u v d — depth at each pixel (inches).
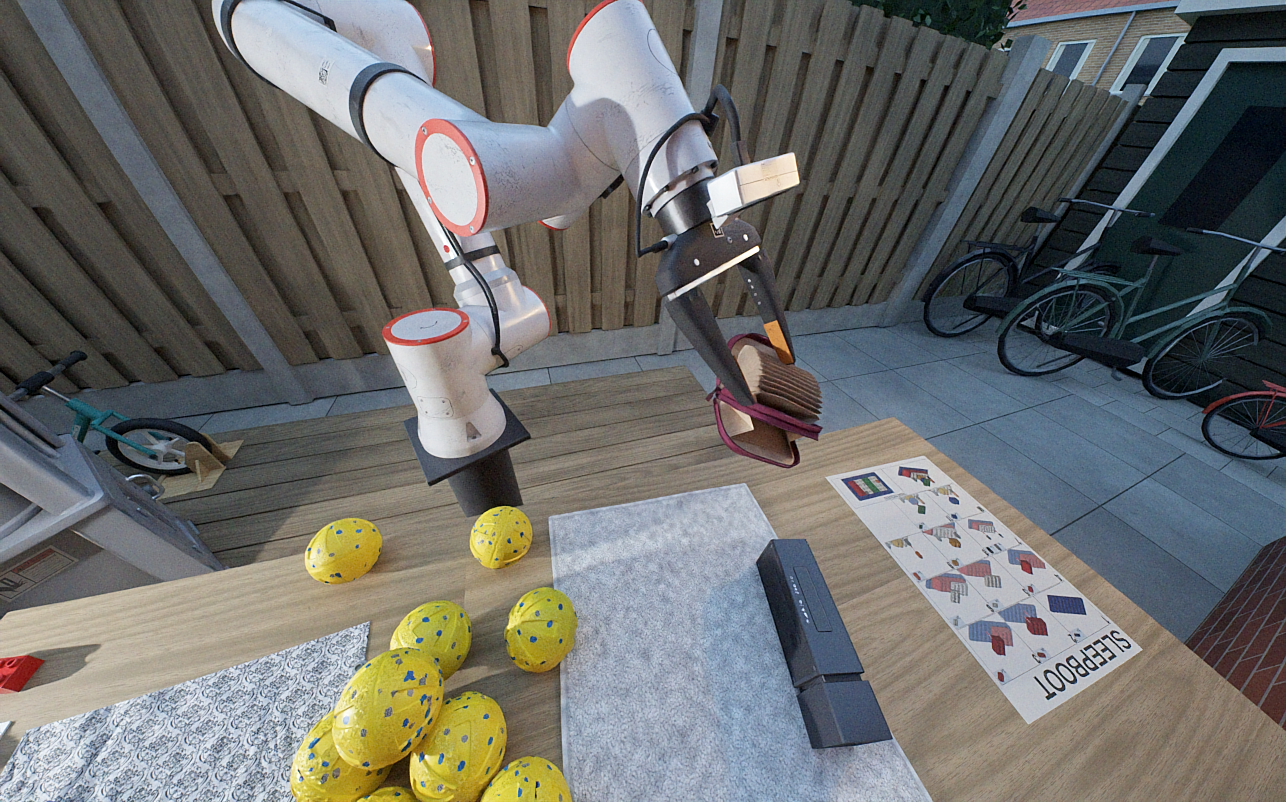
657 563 17.84
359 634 14.61
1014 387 86.86
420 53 17.16
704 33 51.15
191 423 62.38
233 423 63.03
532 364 81.20
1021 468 62.99
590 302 75.31
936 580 17.66
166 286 51.17
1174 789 10.90
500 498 26.46
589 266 70.16
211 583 15.77
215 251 49.69
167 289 51.44
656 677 13.91
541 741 12.27
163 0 33.99
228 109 41.25
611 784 11.35
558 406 71.17
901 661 14.68
